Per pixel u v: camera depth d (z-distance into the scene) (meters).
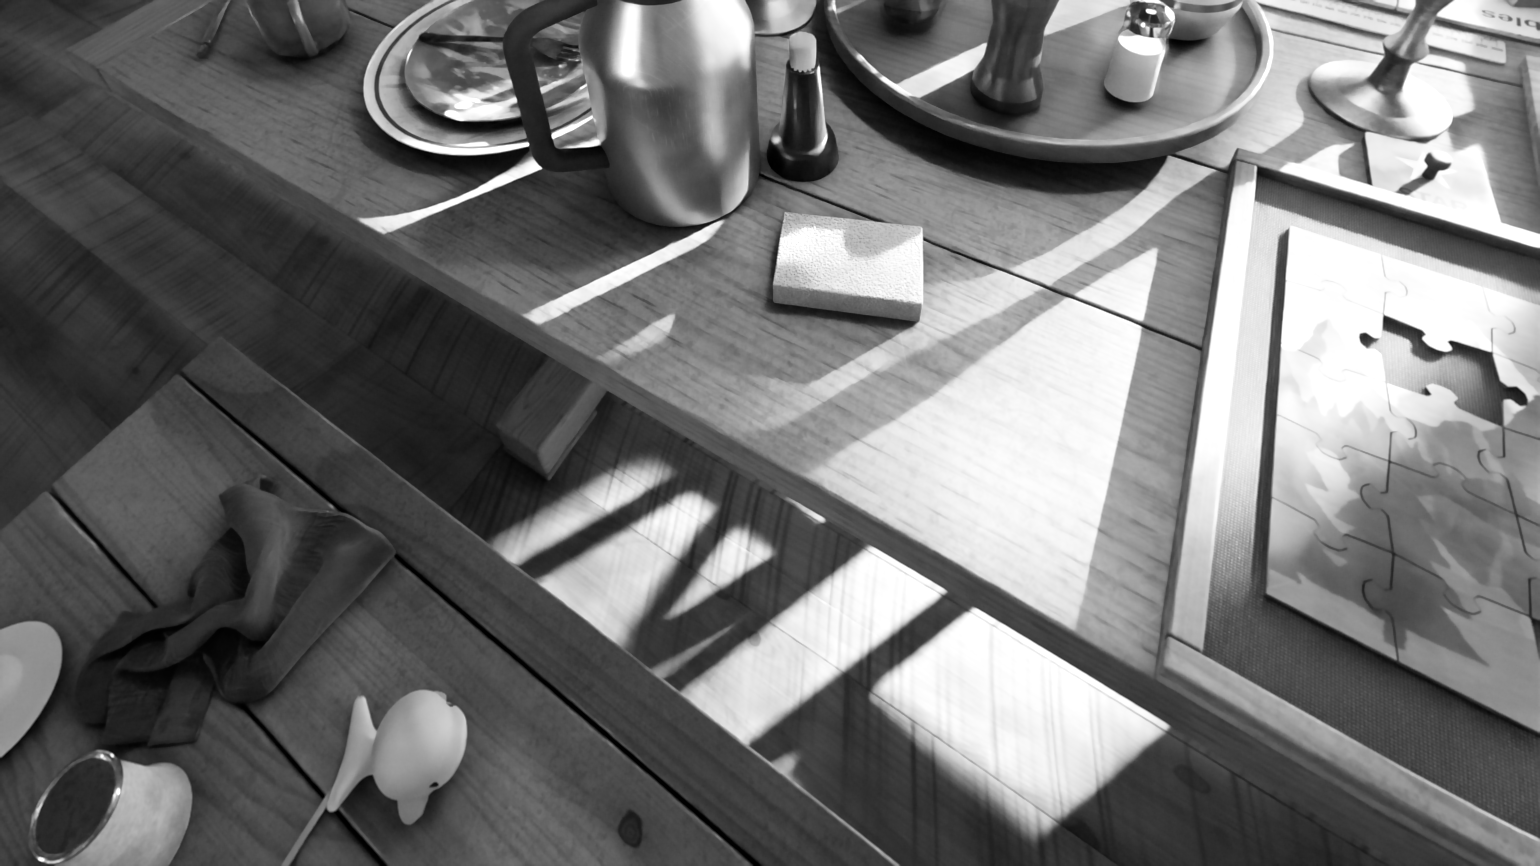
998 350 0.542
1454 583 0.413
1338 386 0.494
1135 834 0.888
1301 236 0.579
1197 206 0.621
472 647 0.688
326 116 0.785
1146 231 0.607
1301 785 0.379
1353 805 0.365
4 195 1.810
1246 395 0.497
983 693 0.990
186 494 0.808
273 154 0.749
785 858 0.575
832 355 0.550
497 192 0.691
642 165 0.607
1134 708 0.969
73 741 0.661
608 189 0.684
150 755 0.650
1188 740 0.944
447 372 1.386
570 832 0.594
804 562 1.116
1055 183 0.650
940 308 0.571
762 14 0.840
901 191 0.657
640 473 1.228
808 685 1.009
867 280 0.568
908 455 0.494
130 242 1.671
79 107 2.038
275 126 0.779
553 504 1.203
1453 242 0.569
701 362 0.553
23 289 1.598
